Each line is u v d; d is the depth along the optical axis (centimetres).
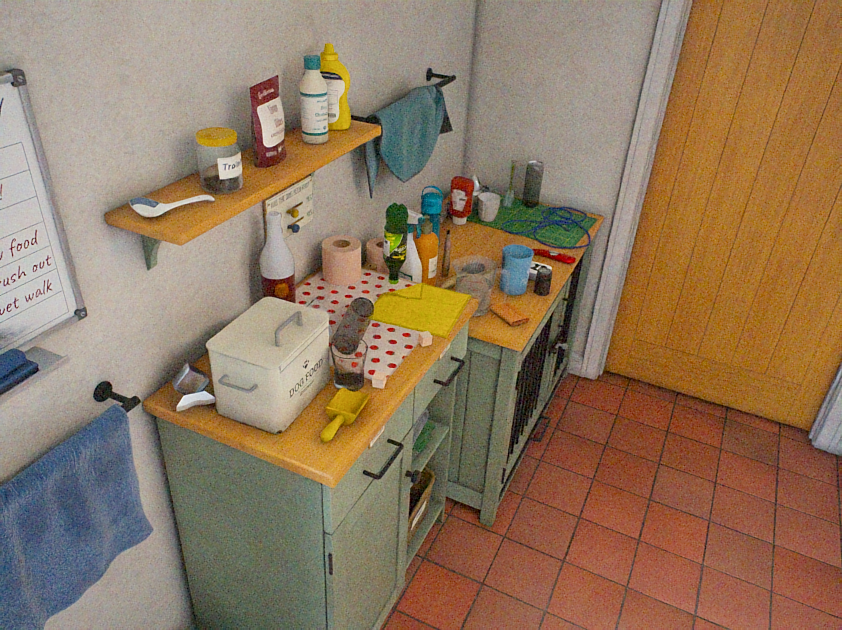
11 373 108.7
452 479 232.1
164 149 132.8
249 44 146.7
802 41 221.2
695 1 228.3
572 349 297.8
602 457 263.7
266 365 129.3
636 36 234.2
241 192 134.3
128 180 126.9
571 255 236.9
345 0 174.7
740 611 211.6
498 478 220.8
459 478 230.4
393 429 157.3
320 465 132.1
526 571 219.1
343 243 190.3
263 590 162.9
